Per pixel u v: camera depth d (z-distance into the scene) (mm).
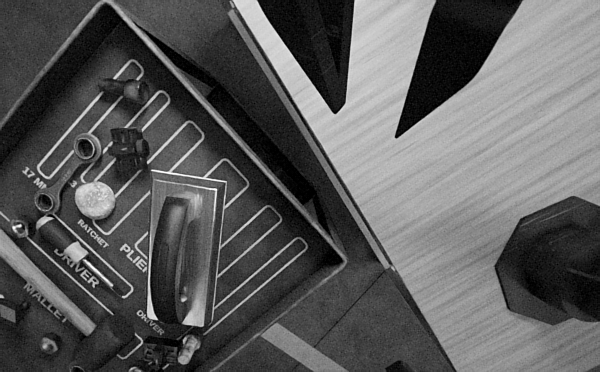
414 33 449
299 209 464
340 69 155
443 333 567
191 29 1204
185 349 524
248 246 535
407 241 525
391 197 507
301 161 1325
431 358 1555
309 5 118
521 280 532
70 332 579
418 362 1561
